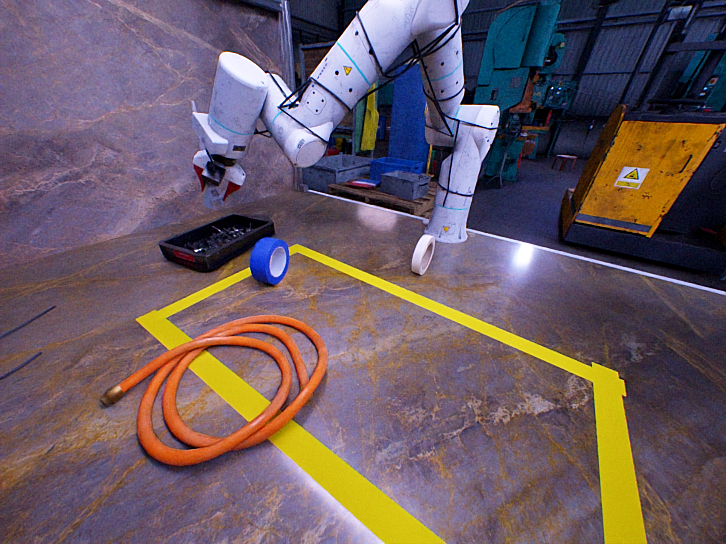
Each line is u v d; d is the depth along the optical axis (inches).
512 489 13.09
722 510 12.63
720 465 14.27
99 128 31.10
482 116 29.55
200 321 22.50
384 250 34.80
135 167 34.94
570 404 17.03
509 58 179.12
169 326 21.88
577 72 294.93
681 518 12.33
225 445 13.30
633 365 19.86
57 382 17.29
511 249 36.17
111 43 29.71
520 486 13.20
